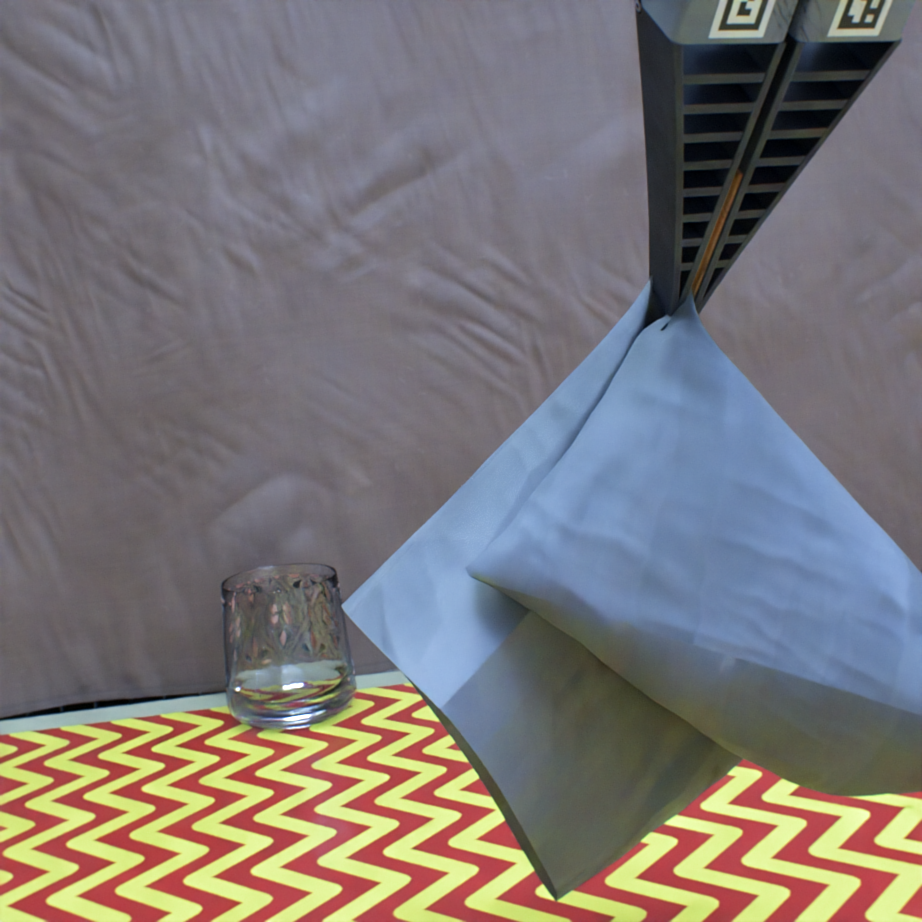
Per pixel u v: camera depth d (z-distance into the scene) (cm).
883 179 106.5
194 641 103.8
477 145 102.2
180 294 99.8
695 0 38.8
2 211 98.3
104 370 100.5
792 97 43.0
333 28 99.0
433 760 86.6
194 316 100.0
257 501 102.4
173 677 104.3
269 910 68.8
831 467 108.8
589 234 103.4
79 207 98.6
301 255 100.5
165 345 100.3
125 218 98.9
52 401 100.8
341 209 100.7
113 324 100.0
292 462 102.4
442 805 79.7
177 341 100.3
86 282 99.5
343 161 100.3
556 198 102.9
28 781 89.0
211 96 98.1
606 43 101.6
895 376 109.1
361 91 100.0
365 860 73.5
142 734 96.0
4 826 82.1
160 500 102.1
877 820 72.9
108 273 99.4
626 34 101.9
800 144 45.0
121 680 104.4
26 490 101.4
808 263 106.2
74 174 98.2
